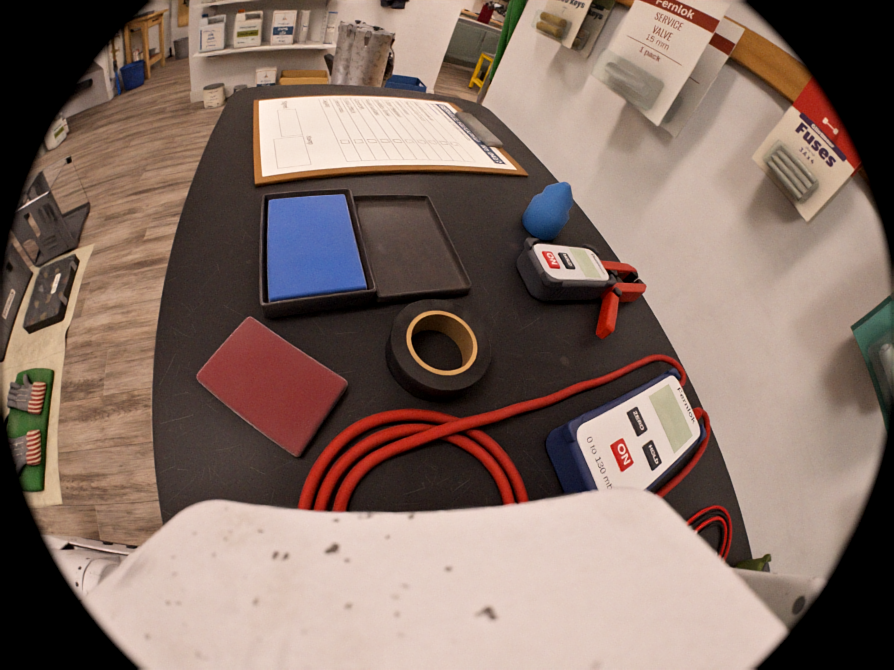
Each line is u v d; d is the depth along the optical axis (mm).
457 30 3027
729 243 228
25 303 541
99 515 453
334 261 199
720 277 245
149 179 1051
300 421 149
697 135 223
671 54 166
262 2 1103
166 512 107
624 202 333
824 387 150
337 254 202
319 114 317
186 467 123
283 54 1537
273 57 1523
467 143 370
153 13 1075
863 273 105
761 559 159
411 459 166
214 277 180
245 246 199
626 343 271
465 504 162
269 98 325
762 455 210
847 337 127
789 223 165
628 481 165
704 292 265
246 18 1099
